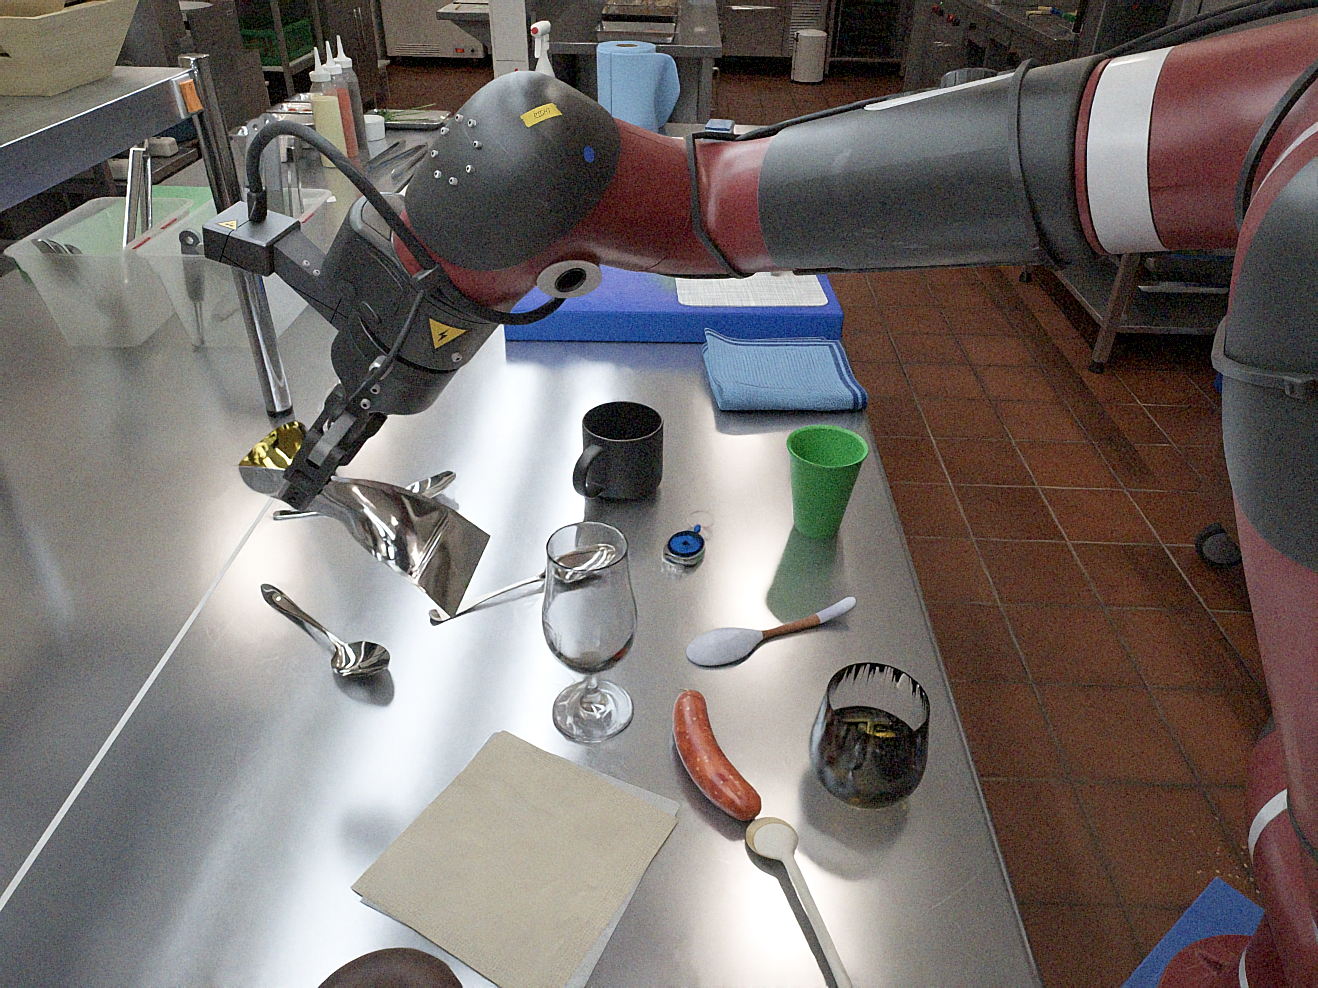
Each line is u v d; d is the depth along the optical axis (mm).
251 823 696
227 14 4317
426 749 757
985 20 4478
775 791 729
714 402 1255
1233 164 371
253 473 664
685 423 1206
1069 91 413
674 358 1365
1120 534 2436
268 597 904
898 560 976
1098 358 3189
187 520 1011
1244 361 278
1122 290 3051
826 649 863
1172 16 2633
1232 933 826
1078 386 3131
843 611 888
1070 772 1789
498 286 528
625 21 3637
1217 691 1974
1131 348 3394
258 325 1128
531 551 977
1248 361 277
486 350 1375
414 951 584
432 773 737
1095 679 1996
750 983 603
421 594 916
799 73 7352
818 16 7355
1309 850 350
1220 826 1693
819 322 1392
